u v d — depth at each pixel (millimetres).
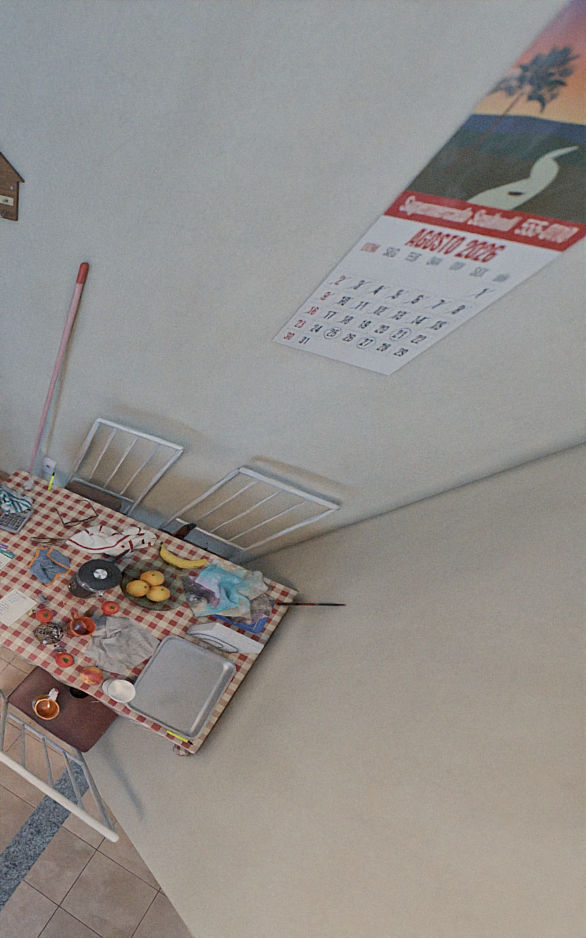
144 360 990
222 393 959
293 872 527
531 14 389
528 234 507
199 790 800
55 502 1187
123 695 892
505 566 617
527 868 361
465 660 555
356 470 960
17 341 1159
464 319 612
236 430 1039
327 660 783
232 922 543
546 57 402
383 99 475
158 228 717
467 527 748
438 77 444
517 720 453
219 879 609
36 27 569
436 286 595
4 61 620
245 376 889
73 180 717
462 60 428
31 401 1390
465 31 413
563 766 393
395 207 545
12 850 1390
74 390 1223
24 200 793
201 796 782
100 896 1328
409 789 489
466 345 642
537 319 574
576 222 481
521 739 436
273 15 462
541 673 468
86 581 872
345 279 642
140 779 1013
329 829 531
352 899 451
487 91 437
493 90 432
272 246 656
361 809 518
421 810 462
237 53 500
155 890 1333
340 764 590
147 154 632
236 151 578
